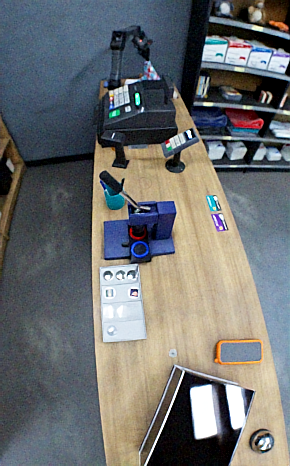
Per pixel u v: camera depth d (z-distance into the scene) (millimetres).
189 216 890
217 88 1677
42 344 1383
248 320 678
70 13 1063
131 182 975
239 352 605
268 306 1568
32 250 1766
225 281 752
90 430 1093
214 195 951
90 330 1463
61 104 1703
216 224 873
